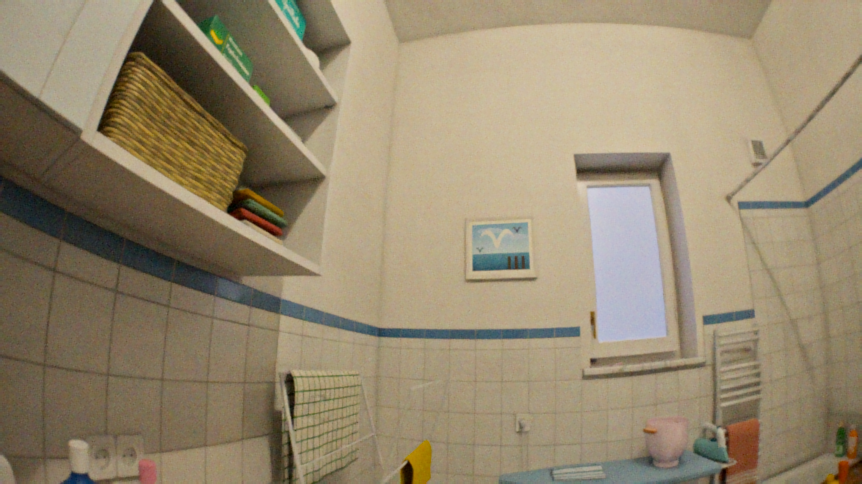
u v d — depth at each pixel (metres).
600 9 2.029
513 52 2.234
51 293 0.338
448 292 1.922
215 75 0.508
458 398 1.754
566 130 1.995
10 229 0.254
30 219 0.296
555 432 1.589
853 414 0.824
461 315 1.872
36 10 0.143
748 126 1.676
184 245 0.628
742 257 1.522
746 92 1.729
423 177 2.142
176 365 0.634
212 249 0.646
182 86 0.517
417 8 2.198
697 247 1.622
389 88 2.262
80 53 0.213
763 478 1.151
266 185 0.921
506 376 1.725
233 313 0.849
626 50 2.037
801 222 1.415
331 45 1.005
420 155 2.188
